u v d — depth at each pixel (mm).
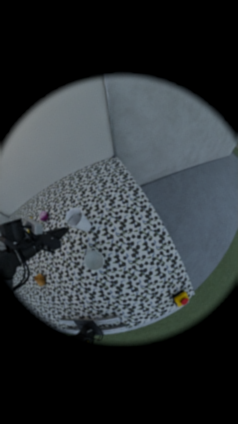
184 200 1450
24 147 306
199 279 852
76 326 218
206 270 890
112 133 555
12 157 282
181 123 713
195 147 1222
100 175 679
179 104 457
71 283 372
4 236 94
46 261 422
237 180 1702
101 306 313
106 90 240
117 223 515
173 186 1588
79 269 412
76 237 491
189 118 637
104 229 505
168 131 810
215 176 1725
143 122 648
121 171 683
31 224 173
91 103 307
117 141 765
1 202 417
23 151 321
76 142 519
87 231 504
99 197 594
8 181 372
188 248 1108
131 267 412
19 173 413
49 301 289
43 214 520
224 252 930
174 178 1674
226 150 1870
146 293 341
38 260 420
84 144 563
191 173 1742
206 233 1158
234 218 1160
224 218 1210
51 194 648
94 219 533
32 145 339
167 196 1501
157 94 366
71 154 581
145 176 1449
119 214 537
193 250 1082
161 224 496
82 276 395
